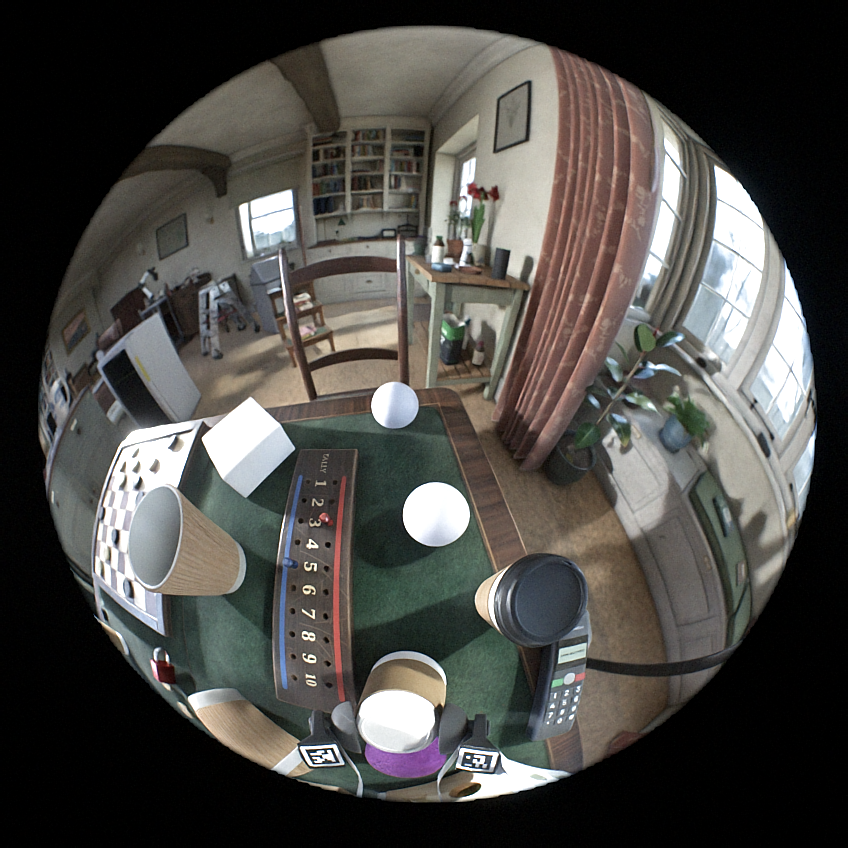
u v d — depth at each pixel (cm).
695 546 37.7
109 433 37.0
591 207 34.3
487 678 10.5
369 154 146.5
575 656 9.4
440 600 16.6
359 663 11.3
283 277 48.1
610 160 20.1
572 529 84.9
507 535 21.5
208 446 20.0
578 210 40.1
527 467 105.0
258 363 167.2
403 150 149.7
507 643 13.1
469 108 61.9
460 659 12.2
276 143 97.5
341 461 25.1
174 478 18.9
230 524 18.6
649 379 96.1
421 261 110.7
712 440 53.9
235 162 91.5
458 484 25.9
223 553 12.7
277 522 20.3
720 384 47.9
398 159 163.5
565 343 69.4
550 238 56.6
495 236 107.4
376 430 31.0
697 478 52.4
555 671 8.8
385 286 275.4
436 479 26.2
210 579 9.8
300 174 150.9
